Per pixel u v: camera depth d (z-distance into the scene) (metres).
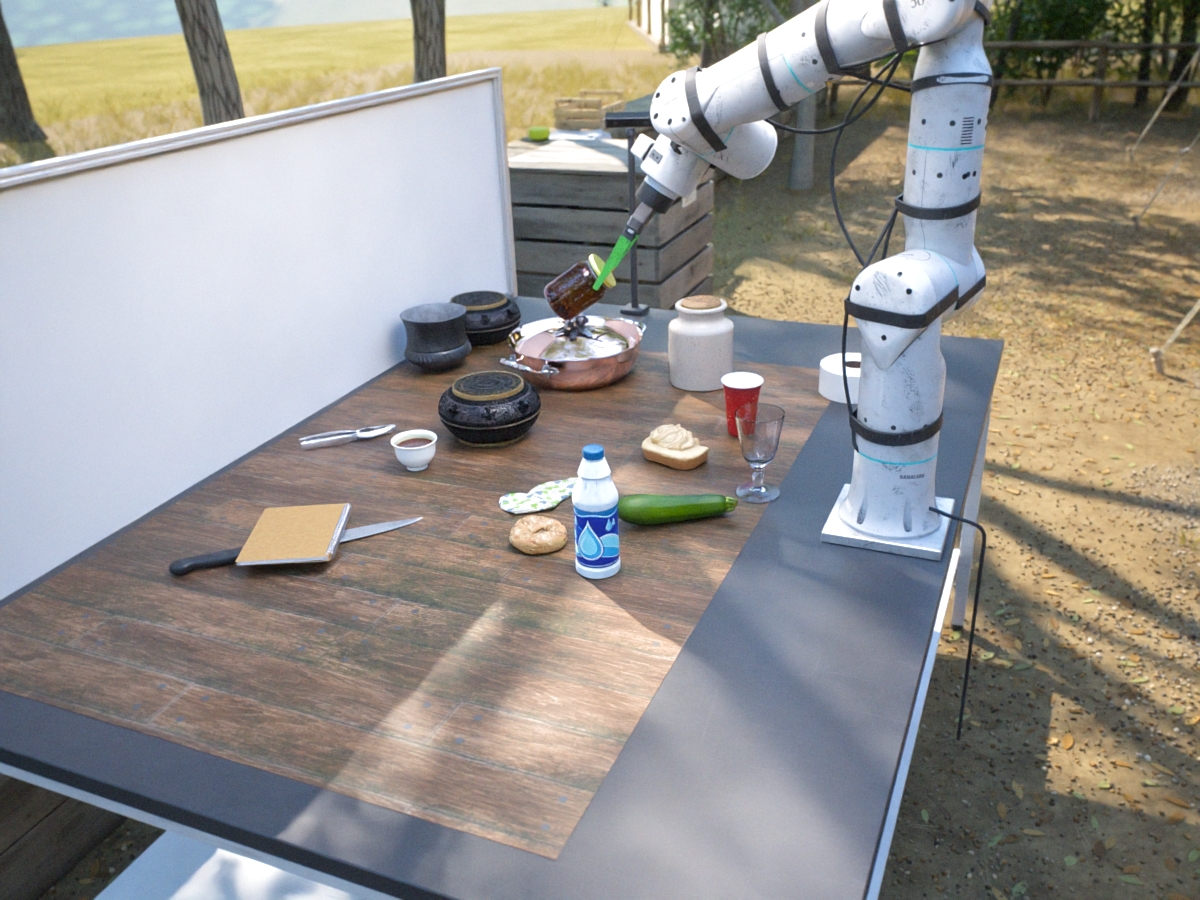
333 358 2.272
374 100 2.253
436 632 1.482
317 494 1.886
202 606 1.564
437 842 1.127
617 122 2.594
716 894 1.052
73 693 1.384
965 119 1.448
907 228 1.563
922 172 1.495
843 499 1.762
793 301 5.493
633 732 1.277
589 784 1.198
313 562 1.670
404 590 1.585
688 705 1.319
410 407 2.245
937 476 1.866
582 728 1.286
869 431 1.602
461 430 2.007
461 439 2.047
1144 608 2.862
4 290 1.539
